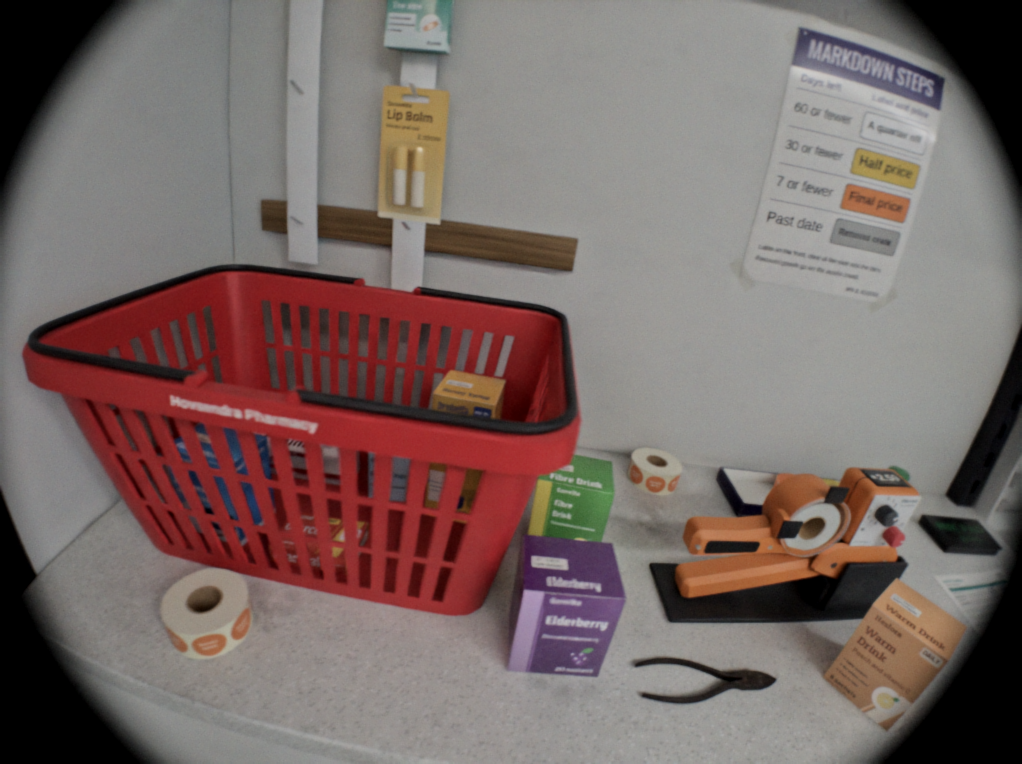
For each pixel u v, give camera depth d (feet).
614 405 2.192
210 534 1.259
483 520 1.097
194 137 1.665
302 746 0.993
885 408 2.085
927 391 2.034
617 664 1.254
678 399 2.154
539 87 1.718
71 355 0.941
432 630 1.290
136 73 1.313
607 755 1.019
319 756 1.077
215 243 1.919
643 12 1.588
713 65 1.634
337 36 1.693
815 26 1.539
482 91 1.739
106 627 1.093
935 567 1.710
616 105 1.720
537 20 1.629
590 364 2.124
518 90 1.728
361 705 1.062
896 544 1.308
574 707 1.126
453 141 1.816
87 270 1.302
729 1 1.543
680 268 1.931
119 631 1.095
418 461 1.019
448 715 1.072
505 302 1.782
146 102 1.392
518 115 1.762
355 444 0.945
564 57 1.671
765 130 1.702
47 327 1.057
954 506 2.147
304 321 2.158
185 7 1.431
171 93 1.493
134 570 1.286
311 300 1.817
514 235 1.885
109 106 1.244
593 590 1.104
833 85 1.608
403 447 0.938
